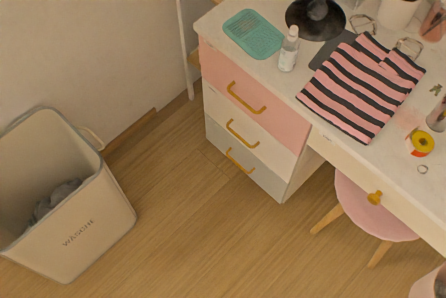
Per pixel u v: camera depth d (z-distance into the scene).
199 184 1.696
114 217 1.426
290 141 1.124
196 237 1.605
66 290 1.522
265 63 1.017
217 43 1.044
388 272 1.551
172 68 1.696
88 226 1.324
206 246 1.591
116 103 1.571
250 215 1.642
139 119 1.757
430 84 0.992
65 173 1.572
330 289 1.526
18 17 1.020
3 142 1.223
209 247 1.589
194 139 1.783
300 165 1.255
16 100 1.197
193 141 1.779
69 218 1.198
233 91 1.174
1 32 1.011
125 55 1.426
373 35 1.048
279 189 1.419
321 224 1.496
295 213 1.646
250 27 1.059
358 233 1.613
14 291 1.517
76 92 1.367
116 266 1.559
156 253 1.579
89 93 1.418
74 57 1.257
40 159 1.407
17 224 1.547
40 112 1.256
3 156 1.262
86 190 1.165
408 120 0.950
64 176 1.580
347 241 1.600
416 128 0.921
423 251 1.584
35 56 1.144
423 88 0.987
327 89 0.975
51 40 1.149
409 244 1.595
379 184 0.948
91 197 1.213
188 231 1.615
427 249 1.587
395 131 0.939
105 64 1.381
